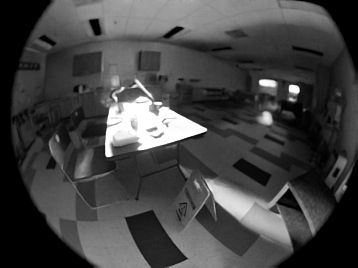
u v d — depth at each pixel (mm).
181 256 317
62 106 2182
